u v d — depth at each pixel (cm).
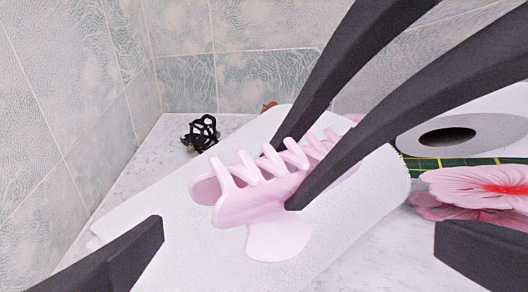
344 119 35.6
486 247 7.4
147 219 11.7
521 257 7.0
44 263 45.9
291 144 14.6
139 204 37.2
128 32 56.1
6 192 38.2
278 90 57.5
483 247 7.5
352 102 52.6
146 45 62.3
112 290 8.5
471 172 36.8
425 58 46.2
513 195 34.5
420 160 43.5
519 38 10.0
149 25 60.7
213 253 29.4
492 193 34.9
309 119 14.8
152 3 57.5
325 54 13.3
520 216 36.2
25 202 41.0
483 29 10.4
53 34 41.0
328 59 13.2
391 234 37.0
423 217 37.4
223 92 63.0
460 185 35.9
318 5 46.2
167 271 29.0
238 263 29.1
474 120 39.9
